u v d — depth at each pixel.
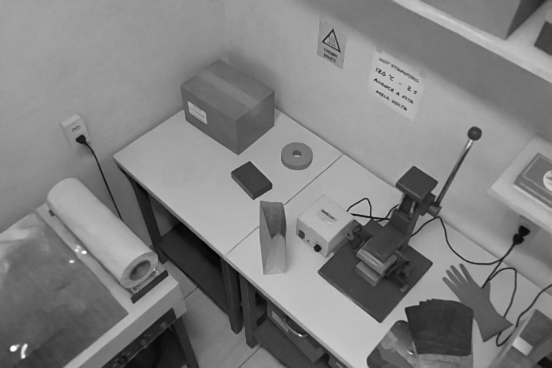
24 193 1.890
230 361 2.450
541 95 1.354
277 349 2.287
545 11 1.105
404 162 1.911
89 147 1.864
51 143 1.855
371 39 1.668
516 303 1.732
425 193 1.497
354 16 1.660
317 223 1.780
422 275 1.770
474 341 1.650
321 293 1.748
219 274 2.506
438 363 1.579
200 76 2.097
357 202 1.971
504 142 1.534
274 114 2.254
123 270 1.574
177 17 1.964
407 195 1.586
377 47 1.668
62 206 1.711
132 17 1.805
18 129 1.713
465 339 1.590
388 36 1.611
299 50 1.954
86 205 1.698
